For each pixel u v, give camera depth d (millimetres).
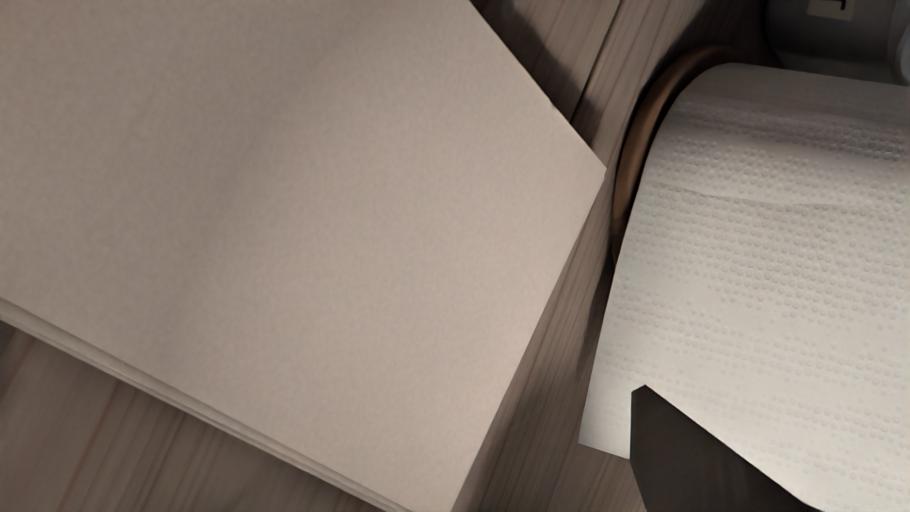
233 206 331
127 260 309
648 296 485
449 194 400
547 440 509
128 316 313
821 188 457
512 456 491
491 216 421
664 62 509
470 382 433
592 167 462
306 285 360
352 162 362
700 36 527
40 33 276
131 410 338
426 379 414
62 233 292
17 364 307
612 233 504
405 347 402
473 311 425
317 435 379
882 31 529
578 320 505
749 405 464
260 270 344
